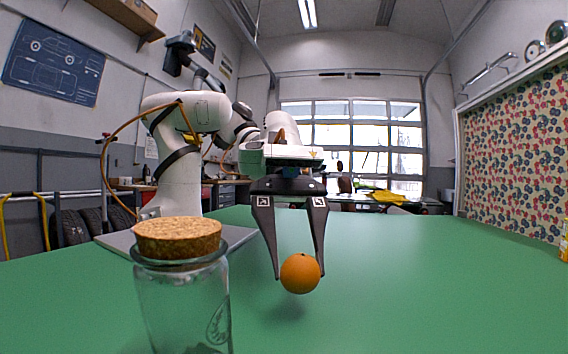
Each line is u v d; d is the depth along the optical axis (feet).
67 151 3.702
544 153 1.079
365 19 9.943
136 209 4.494
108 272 0.807
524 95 1.253
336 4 9.049
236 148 13.476
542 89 0.992
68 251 0.894
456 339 0.433
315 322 0.651
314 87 12.030
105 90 4.645
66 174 3.759
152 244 0.297
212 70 10.341
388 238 1.729
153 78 6.400
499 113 1.716
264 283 0.954
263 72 12.944
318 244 0.789
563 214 0.835
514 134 1.495
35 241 2.821
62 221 2.758
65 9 2.634
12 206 2.334
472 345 0.382
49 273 0.609
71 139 3.830
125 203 4.999
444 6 6.700
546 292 0.452
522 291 0.541
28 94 2.476
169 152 1.330
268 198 0.923
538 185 1.163
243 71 13.356
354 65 11.311
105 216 3.139
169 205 1.318
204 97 1.354
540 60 0.880
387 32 10.596
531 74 1.048
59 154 3.527
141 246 0.308
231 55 12.197
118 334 0.442
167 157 1.322
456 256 1.138
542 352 0.215
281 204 12.483
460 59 8.221
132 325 0.505
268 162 0.886
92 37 3.724
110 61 4.562
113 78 4.827
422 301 0.705
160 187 1.355
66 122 3.618
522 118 1.340
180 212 1.354
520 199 1.415
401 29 9.938
